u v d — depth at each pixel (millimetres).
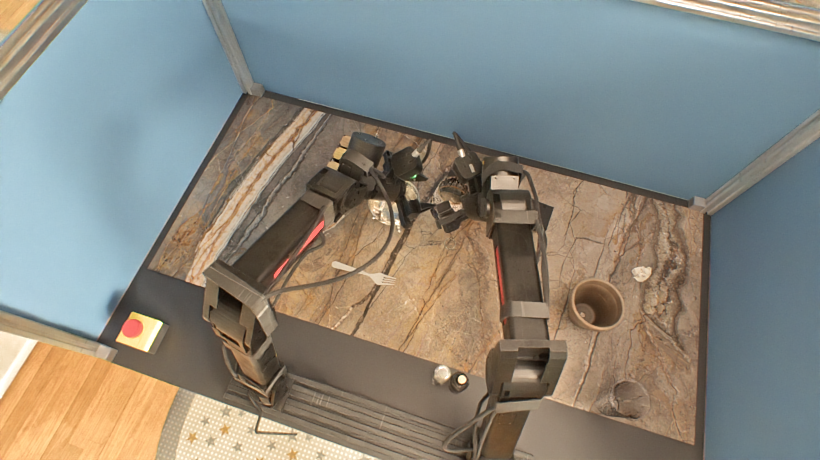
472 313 1062
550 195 1196
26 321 804
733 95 880
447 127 1239
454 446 918
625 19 814
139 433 1606
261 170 1226
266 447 1587
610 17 820
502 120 1147
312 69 1199
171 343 1032
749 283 951
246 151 1251
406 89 1156
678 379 1000
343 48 1096
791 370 777
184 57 1056
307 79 1242
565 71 955
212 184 1207
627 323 1053
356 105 1277
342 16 1010
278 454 1578
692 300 1076
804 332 773
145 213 1076
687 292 1084
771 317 861
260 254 630
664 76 892
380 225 1157
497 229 677
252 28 1131
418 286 1089
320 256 1121
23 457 1571
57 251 863
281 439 1598
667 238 1144
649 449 943
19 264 793
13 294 797
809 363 745
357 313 1061
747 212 1027
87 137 858
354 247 1131
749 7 704
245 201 1185
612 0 791
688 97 917
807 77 802
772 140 944
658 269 1109
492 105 1111
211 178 1214
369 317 1057
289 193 1196
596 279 994
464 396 987
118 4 841
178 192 1177
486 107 1124
